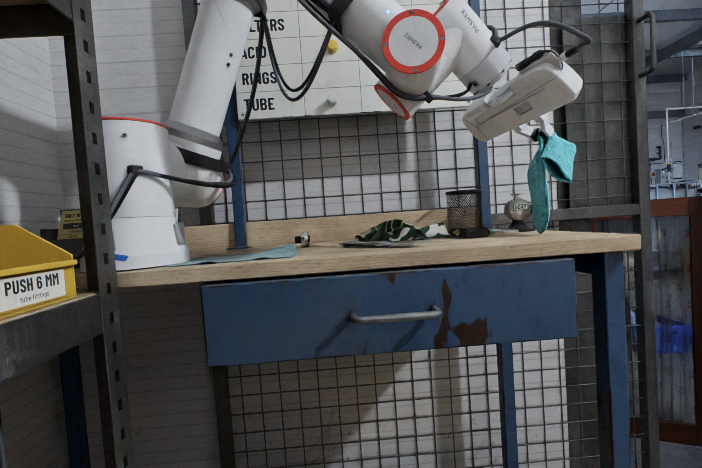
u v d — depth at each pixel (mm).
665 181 6895
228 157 1000
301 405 1032
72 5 453
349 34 518
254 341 514
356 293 517
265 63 885
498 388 1052
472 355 1046
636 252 1019
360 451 1044
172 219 587
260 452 1033
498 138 1026
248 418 1028
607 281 553
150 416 1018
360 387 1037
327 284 515
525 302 526
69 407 902
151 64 984
